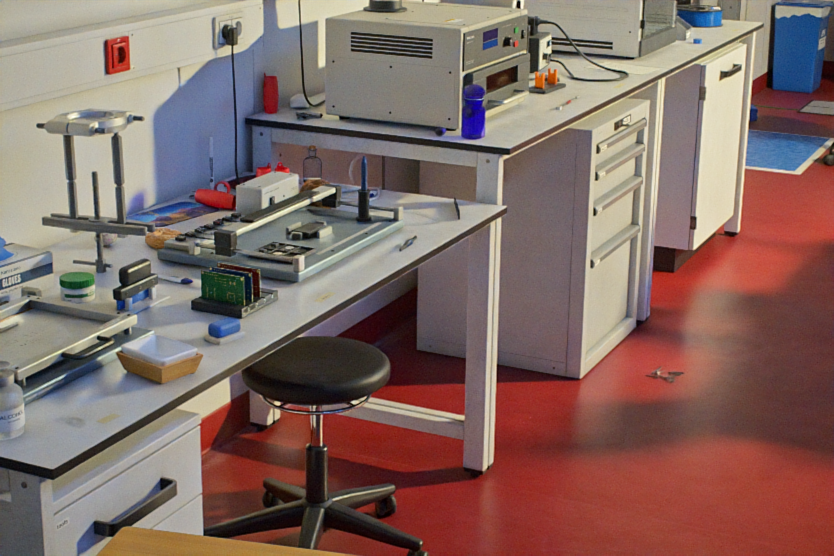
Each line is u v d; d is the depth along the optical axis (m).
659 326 5.269
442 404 4.553
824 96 9.572
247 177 4.051
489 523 3.802
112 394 2.587
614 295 5.042
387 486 3.785
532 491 3.983
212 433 4.212
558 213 4.642
